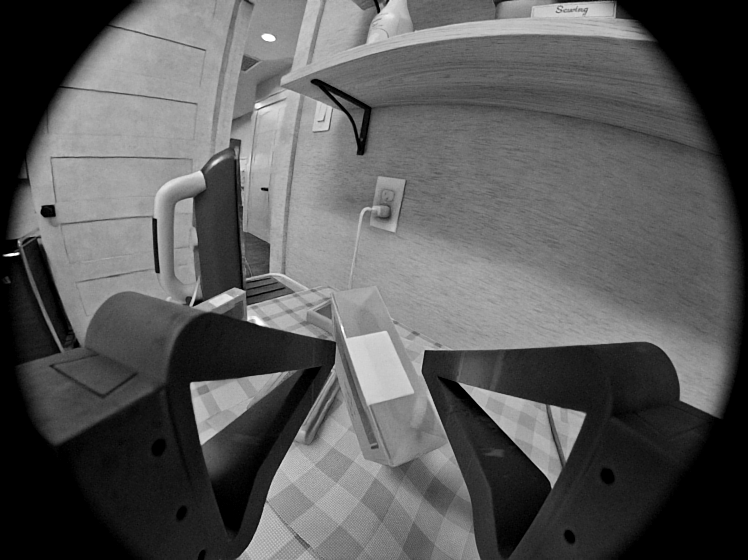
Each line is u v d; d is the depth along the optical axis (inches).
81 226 31.26
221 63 39.67
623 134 8.88
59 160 23.58
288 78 14.77
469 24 6.91
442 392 2.80
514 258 15.28
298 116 25.34
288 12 59.38
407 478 6.72
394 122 18.51
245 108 188.41
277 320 14.40
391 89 14.65
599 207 11.00
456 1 11.86
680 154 7.01
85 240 32.78
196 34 31.85
